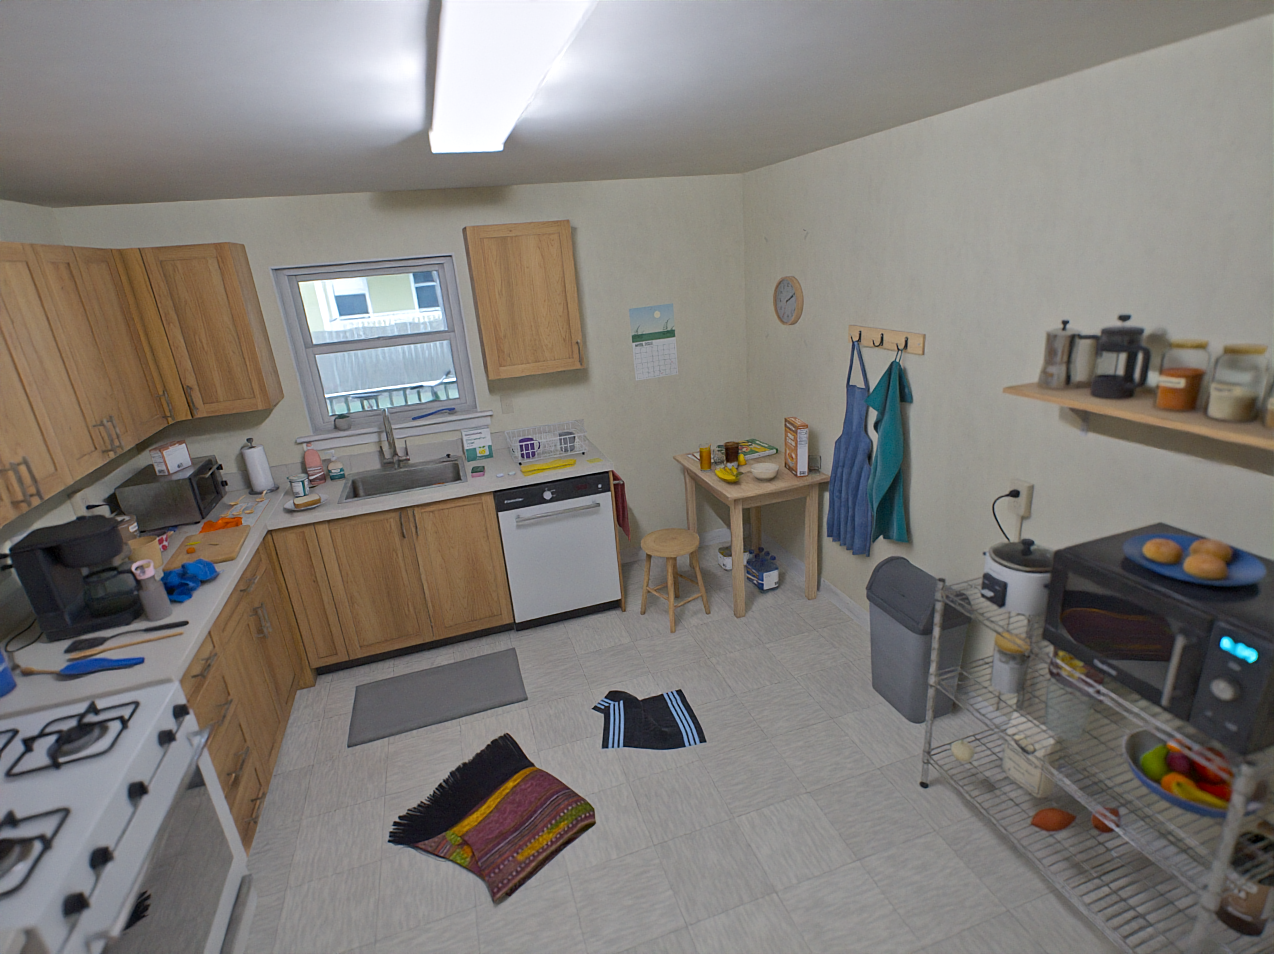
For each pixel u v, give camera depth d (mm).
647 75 1517
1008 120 2096
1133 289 1818
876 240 2794
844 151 2893
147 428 2722
